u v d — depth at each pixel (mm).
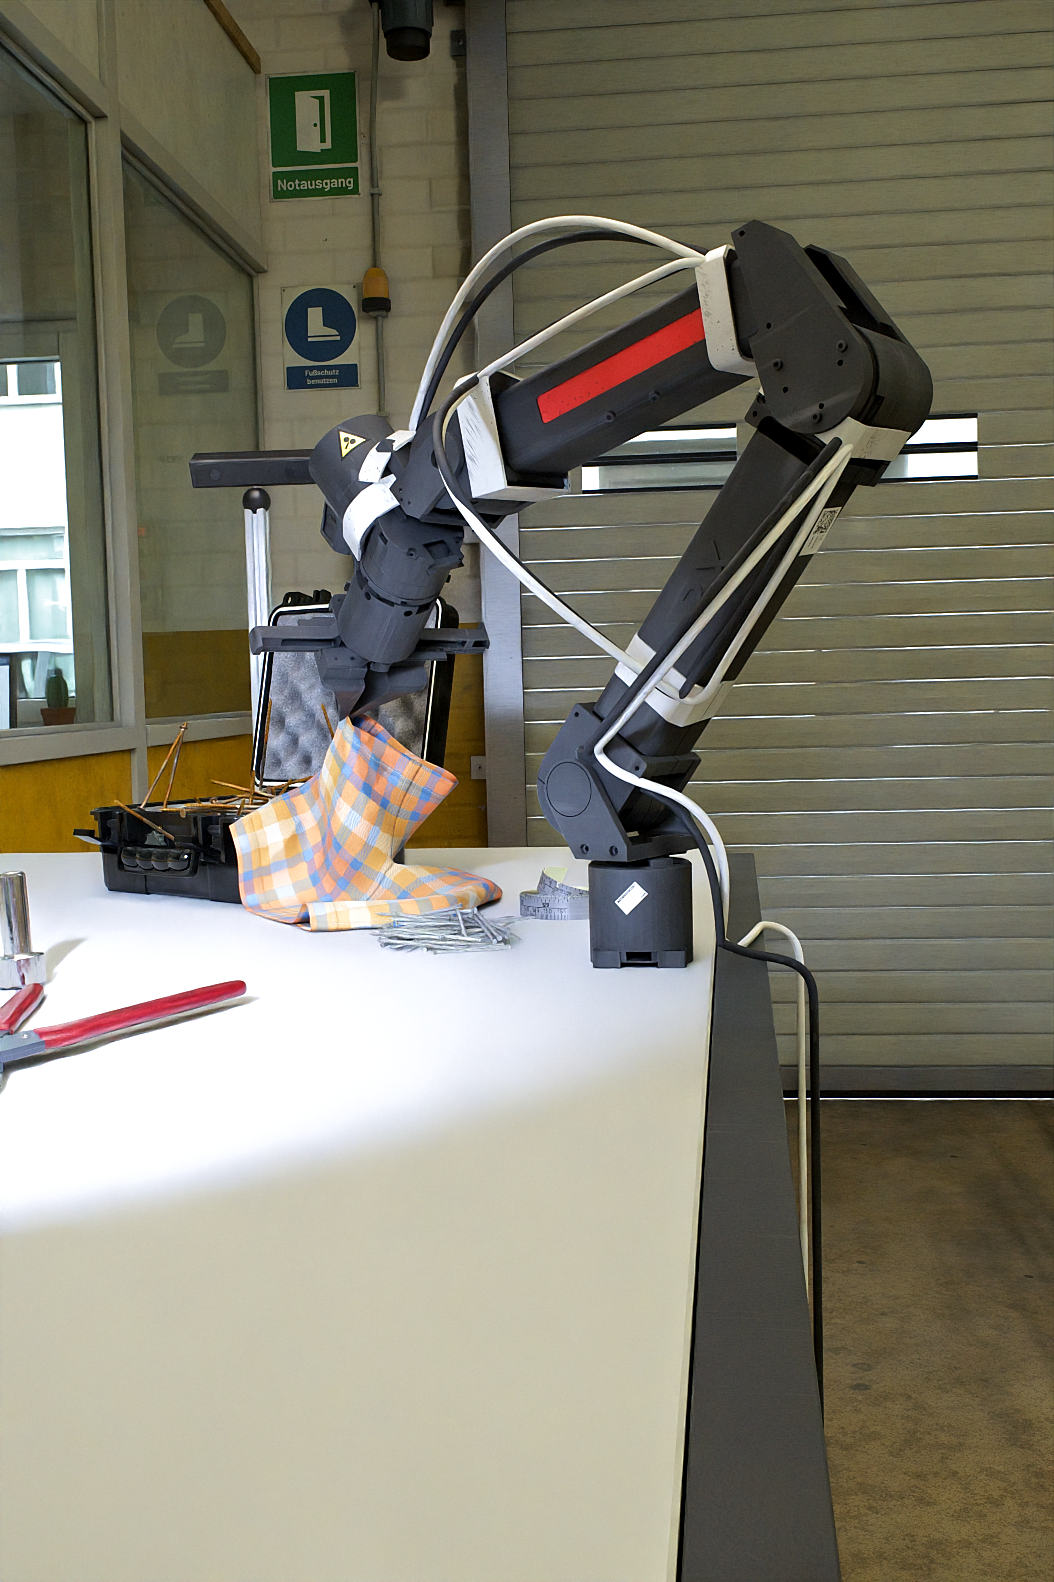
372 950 992
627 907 901
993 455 3797
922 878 3891
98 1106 635
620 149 3832
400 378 3994
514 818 3947
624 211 3841
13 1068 704
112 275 2918
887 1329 2566
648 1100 623
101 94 2861
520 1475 331
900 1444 2183
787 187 3802
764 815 3920
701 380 862
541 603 3933
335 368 4007
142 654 3023
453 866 1435
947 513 3822
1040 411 3783
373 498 995
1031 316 3765
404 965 936
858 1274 2804
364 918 1074
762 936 1025
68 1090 662
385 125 3951
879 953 3912
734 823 3925
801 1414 362
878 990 3919
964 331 3782
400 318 3983
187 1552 305
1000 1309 2635
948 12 3733
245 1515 318
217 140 3631
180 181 3309
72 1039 716
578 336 3876
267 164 3988
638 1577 293
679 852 948
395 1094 642
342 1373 383
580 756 905
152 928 1108
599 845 894
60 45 2673
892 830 3887
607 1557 300
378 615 1031
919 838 3883
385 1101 632
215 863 1230
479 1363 386
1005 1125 3696
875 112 3771
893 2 3745
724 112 3801
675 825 948
